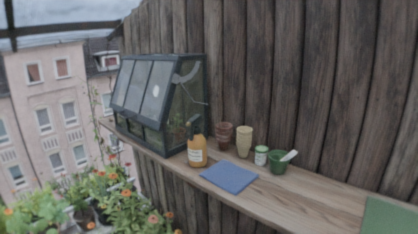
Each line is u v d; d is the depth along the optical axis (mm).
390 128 509
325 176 688
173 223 1611
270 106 789
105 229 1442
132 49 1326
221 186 655
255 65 762
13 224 892
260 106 798
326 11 544
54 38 1276
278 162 676
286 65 682
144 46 1199
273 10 664
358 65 529
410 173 487
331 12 537
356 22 497
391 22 435
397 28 428
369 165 573
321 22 563
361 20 486
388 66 473
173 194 1467
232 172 725
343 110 594
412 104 453
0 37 797
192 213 1358
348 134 601
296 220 508
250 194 620
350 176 632
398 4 407
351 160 624
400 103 477
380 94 508
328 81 607
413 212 456
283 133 761
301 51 645
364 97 546
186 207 1391
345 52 545
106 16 1245
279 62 697
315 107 655
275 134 785
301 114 699
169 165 777
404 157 492
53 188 1152
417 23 398
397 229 412
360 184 605
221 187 654
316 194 599
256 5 686
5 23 801
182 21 945
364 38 497
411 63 434
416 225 413
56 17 994
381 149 539
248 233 1042
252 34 733
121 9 1214
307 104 672
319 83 625
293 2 600
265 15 678
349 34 521
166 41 1055
